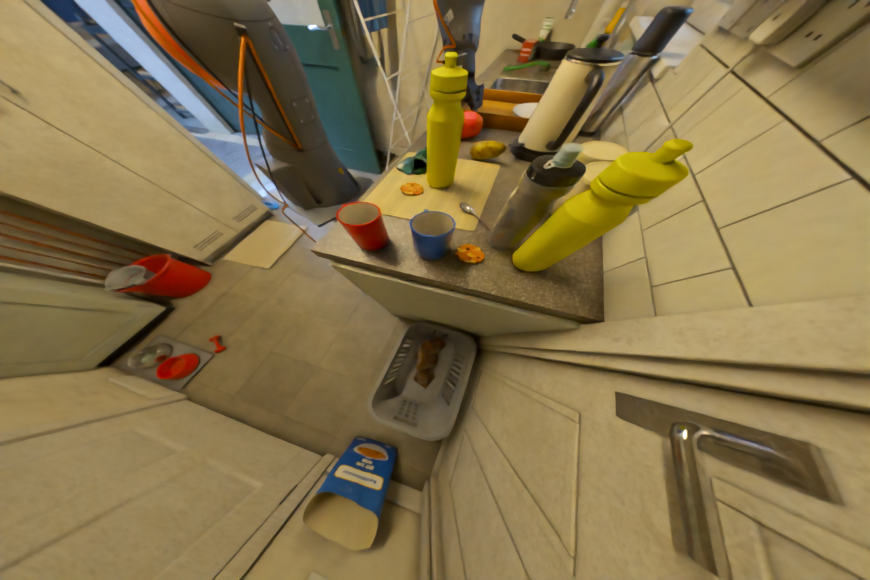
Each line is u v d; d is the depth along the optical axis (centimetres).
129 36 169.3
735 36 30.2
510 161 56.0
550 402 38.9
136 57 185.5
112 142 86.6
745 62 26.9
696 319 19.7
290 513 58.8
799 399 14.7
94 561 40.3
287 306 125.5
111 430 70.0
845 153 15.7
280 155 47.2
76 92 75.7
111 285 103.6
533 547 30.2
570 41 114.3
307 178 53.0
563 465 31.2
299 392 100.9
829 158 16.4
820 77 19.0
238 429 88.5
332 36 110.1
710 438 16.5
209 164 118.0
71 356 92.3
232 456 73.8
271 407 97.3
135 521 48.2
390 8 121.3
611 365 27.9
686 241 24.4
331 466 81.3
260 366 107.1
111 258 117.7
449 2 42.8
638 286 28.0
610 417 27.5
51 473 52.8
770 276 16.7
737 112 25.1
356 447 82.0
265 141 45.7
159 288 113.1
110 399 83.9
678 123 33.8
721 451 17.1
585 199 20.7
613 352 26.8
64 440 61.9
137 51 179.8
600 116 57.8
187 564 43.4
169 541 46.4
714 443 16.6
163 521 49.7
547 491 31.9
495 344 72.6
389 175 52.0
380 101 173.0
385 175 52.4
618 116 56.7
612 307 30.8
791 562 13.0
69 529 43.6
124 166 91.8
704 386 20.9
